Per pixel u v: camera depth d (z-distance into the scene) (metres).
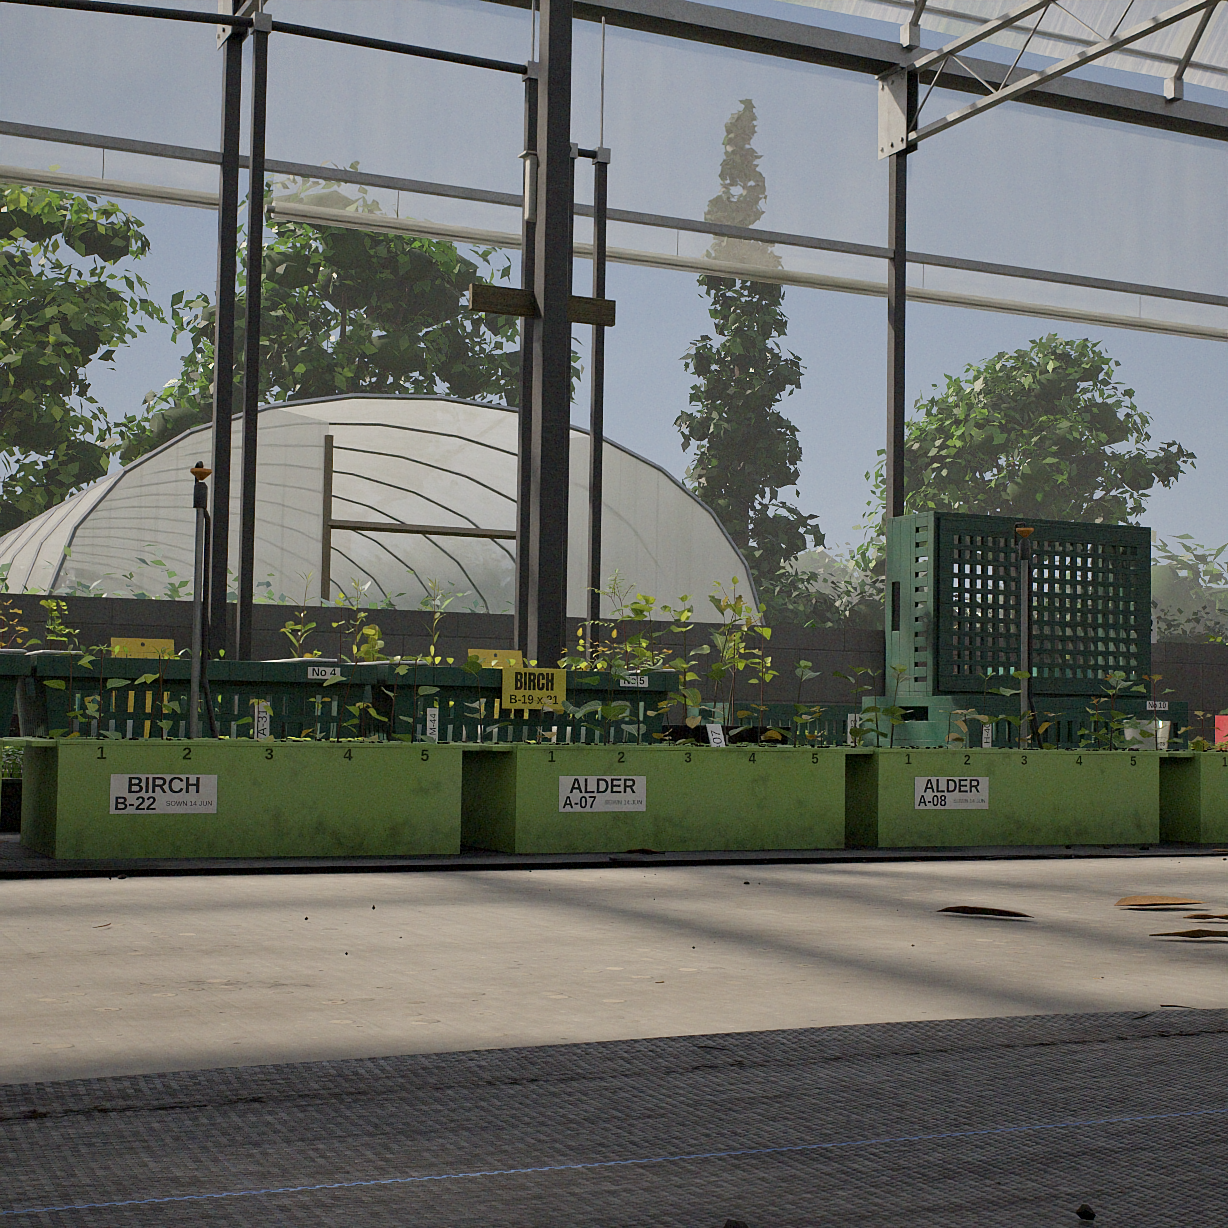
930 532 4.154
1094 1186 0.508
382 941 1.050
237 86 7.242
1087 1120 0.593
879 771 1.944
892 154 8.546
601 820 1.796
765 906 1.289
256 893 1.323
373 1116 0.582
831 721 6.118
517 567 6.046
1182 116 9.171
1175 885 1.522
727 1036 0.716
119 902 1.244
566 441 6.917
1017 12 7.763
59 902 1.238
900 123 8.490
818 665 8.326
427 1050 0.706
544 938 1.078
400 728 3.531
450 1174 0.510
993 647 4.189
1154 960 1.021
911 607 4.209
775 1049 0.701
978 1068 0.678
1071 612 4.286
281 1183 0.497
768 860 1.757
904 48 8.511
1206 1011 0.812
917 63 8.403
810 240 8.320
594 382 6.980
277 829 1.669
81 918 1.143
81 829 1.600
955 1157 0.539
